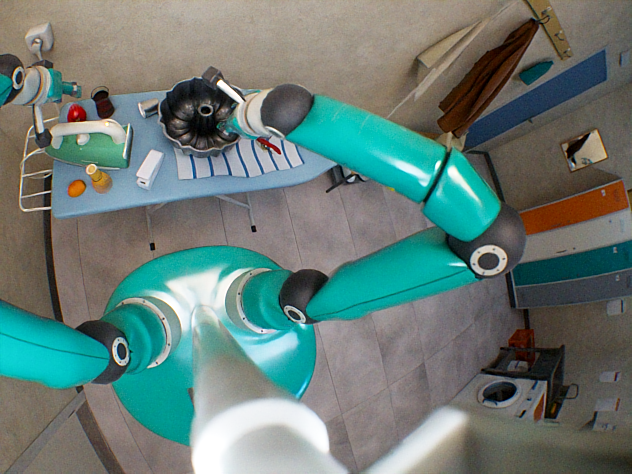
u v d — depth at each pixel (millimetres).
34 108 246
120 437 931
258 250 1607
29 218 841
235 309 536
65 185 514
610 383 1214
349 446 1500
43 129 272
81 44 509
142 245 1309
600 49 819
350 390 1626
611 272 1577
